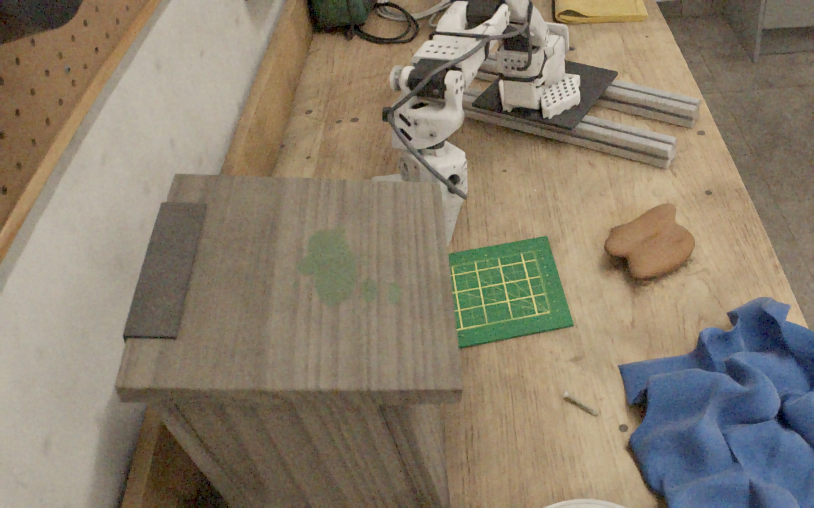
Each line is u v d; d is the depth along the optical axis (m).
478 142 0.966
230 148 0.832
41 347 0.456
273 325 0.423
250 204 0.494
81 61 0.502
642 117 0.992
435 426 0.603
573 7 1.178
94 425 0.509
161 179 0.676
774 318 0.670
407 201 0.531
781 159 2.359
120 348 0.566
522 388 0.688
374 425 0.462
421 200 0.535
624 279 0.782
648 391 0.640
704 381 0.624
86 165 0.540
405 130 0.665
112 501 0.515
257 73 0.955
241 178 0.511
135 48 0.635
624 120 0.989
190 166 0.748
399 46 1.165
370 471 0.499
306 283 0.453
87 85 0.510
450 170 0.662
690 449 0.604
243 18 0.947
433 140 0.661
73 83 0.492
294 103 1.060
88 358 0.515
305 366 0.407
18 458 0.410
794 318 0.734
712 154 0.929
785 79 2.704
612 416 0.662
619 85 0.998
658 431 0.621
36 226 0.465
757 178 2.294
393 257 0.486
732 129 2.484
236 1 0.922
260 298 0.436
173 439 0.581
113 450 0.531
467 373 0.702
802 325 0.727
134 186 0.620
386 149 0.965
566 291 0.773
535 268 0.794
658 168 0.913
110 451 0.526
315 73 1.119
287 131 1.008
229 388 0.385
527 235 0.836
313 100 1.062
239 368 0.396
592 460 0.631
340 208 0.510
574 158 0.933
